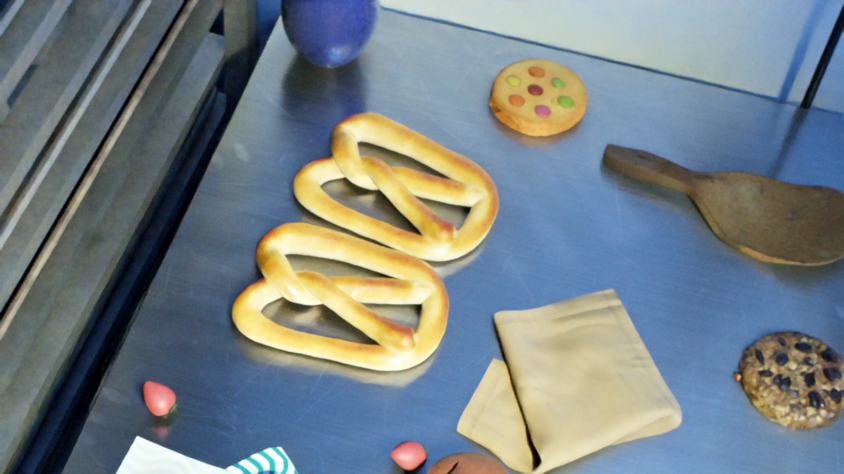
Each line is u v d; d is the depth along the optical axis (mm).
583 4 1313
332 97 1255
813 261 1142
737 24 1277
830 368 1088
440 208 1188
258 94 1255
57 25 1109
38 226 1041
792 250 1155
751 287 1149
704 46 1308
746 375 1090
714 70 1327
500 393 1086
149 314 1122
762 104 1262
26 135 985
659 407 1065
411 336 1083
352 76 1270
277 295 1123
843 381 1084
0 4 941
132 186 1267
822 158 1228
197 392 1083
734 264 1162
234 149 1219
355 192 1195
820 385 1079
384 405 1080
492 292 1141
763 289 1149
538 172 1212
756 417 1081
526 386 1076
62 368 1219
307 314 1125
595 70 1281
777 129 1246
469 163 1189
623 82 1273
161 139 1298
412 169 1211
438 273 1150
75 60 1026
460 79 1271
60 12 961
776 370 1085
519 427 1069
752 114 1255
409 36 1299
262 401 1080
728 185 1192
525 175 1210
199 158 1390
